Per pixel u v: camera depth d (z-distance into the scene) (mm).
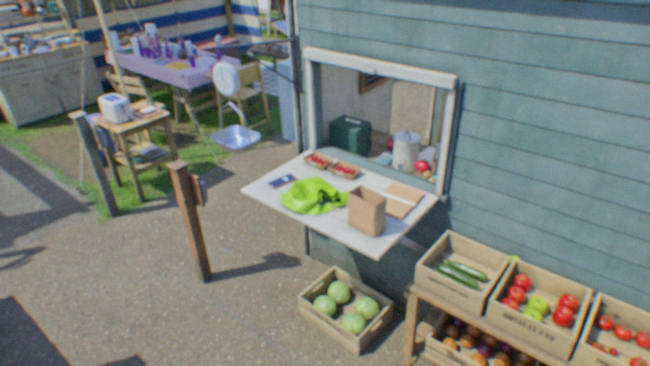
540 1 1564
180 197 2680
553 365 1633
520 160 1865
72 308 2898
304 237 3167
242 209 3818
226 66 2306
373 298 2898
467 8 1733
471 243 2056
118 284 3074
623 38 1456
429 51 1916
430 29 1869
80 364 2534
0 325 2798
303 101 2564
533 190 1887
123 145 3622
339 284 2840
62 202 3980
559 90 1648
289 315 2793
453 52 1845
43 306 2918
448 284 1850
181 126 5379
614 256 1792
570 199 1802
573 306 1776
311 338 2638
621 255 1769
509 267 1895
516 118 1796
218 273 3139
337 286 2826
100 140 3376
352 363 2486
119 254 3348
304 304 2708
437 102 4300
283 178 2329
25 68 5203
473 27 1751
